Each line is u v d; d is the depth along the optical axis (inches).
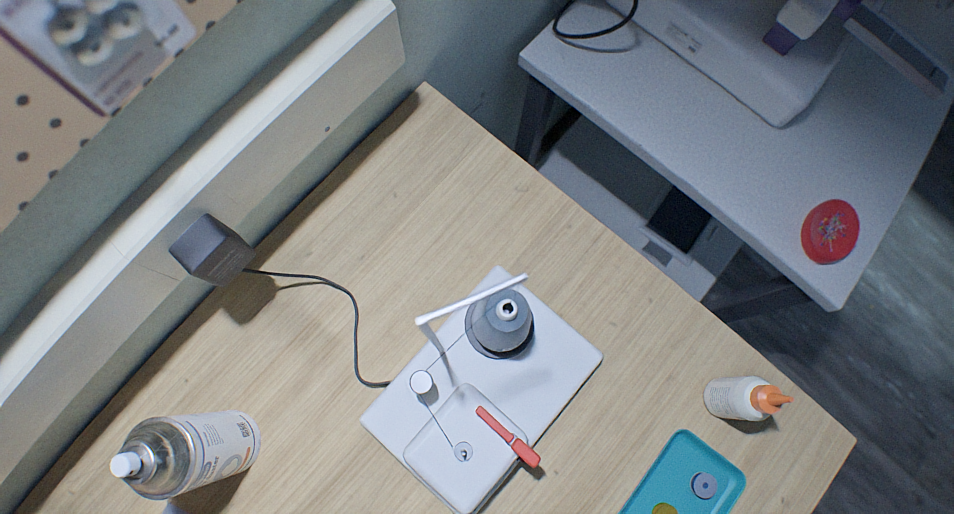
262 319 21.88
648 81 30.08
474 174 23.53
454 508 18.13
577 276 22.37
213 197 15.78
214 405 20.99
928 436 52.33
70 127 10.38
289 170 18.25
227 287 22.22
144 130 13.64
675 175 28.81
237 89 15.55
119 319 15.84
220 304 22.04
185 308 21.71
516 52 32.49
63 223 13.32
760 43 26.98
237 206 17.17
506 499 20.15
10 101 8.82
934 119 29.75
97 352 15.95
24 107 9.16
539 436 20.13
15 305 13.59
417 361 20.70
